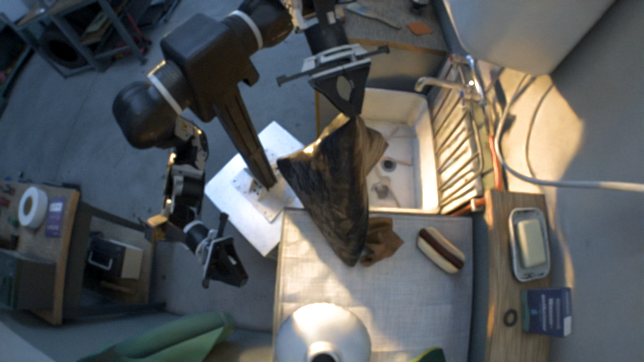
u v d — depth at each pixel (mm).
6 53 1973
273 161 1118
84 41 1564
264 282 1415
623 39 178
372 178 1052
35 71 2150
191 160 548
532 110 419
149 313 1186
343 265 631
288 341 373
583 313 249
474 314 579
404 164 1072
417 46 808
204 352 624
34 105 1925
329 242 599
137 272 1181
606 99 232
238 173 1101
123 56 2039
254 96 1804
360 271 626
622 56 188
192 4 2260
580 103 287
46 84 2024
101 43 1835
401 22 847
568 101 315
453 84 570
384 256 613
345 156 429
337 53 336
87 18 1639
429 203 894
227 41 379
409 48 824
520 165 467
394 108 1054
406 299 600
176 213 477
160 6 2138
